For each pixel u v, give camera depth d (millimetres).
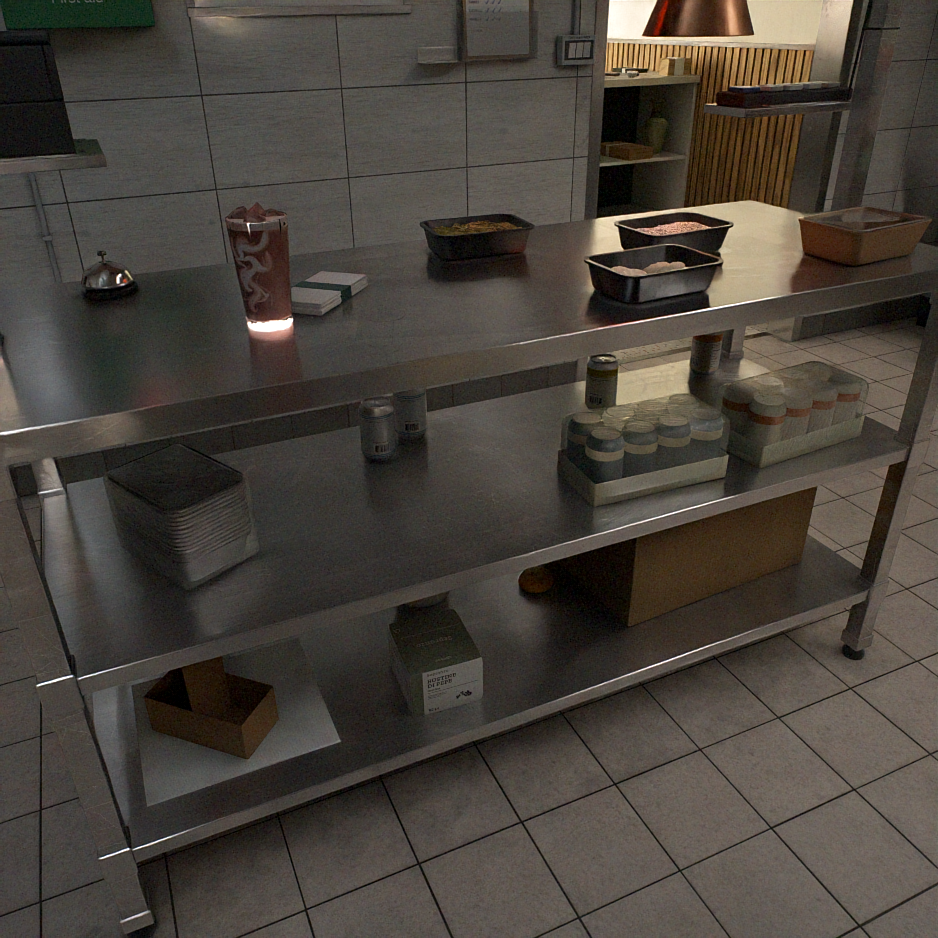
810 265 1415
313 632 1663
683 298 1264
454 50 2499
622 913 1345
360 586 1233
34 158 1069
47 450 914
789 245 1536
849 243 1382
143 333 1160
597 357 1729
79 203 2270
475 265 1447
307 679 1539
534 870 1415
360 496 1464
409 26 2421
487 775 1592
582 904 1359
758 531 1720
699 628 1656
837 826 1481
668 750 1639
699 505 1421
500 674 1549
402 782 1581
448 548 1317
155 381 1006
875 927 1318
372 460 1575
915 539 2275
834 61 3126
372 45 2401
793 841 1456
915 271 1373
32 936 1326
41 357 1084
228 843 1470
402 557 1297
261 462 1581
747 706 1739
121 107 2212
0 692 1809
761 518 1705
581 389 1864
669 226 1520
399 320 1193
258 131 2377
